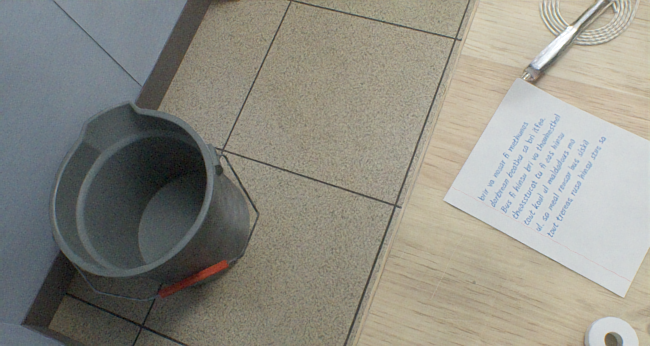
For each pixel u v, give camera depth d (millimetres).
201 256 1152
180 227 1356
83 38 1179
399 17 1457
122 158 1224
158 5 1370
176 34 1462
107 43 1247
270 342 1241
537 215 396
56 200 1098
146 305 1313
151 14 1355
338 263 1274
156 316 1300
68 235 1095
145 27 1349
